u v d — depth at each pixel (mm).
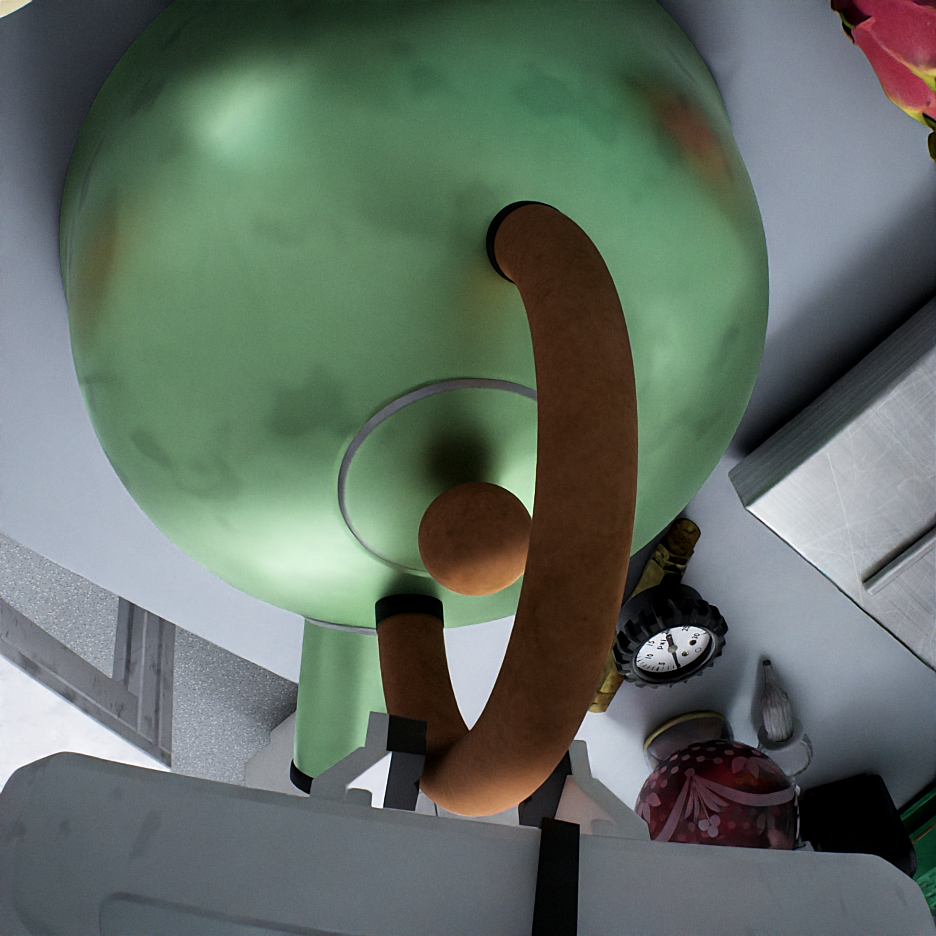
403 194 259
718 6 348
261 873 190
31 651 752
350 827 207
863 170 398
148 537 456
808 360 455
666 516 349
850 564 495
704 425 322
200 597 484
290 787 1725
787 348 449
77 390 403
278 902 184
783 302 433
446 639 529
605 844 216
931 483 469
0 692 740
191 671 1836
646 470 315
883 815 664
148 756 812
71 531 446
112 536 452
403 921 186
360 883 193
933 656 561
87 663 806
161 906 178
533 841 213
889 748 682
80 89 328
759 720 626
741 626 564
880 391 432
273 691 1904
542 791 253
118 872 181
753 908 202
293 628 506
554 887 193
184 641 1785
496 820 1355
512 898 196
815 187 400
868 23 309
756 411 469
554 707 213
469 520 265
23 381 395
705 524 509
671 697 593
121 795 200
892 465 457
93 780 202
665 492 332
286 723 1950
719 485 494
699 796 541
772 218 407
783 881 211
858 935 198
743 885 209
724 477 491
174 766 2004
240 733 1967
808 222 410
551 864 201
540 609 208
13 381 394
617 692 581
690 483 342
